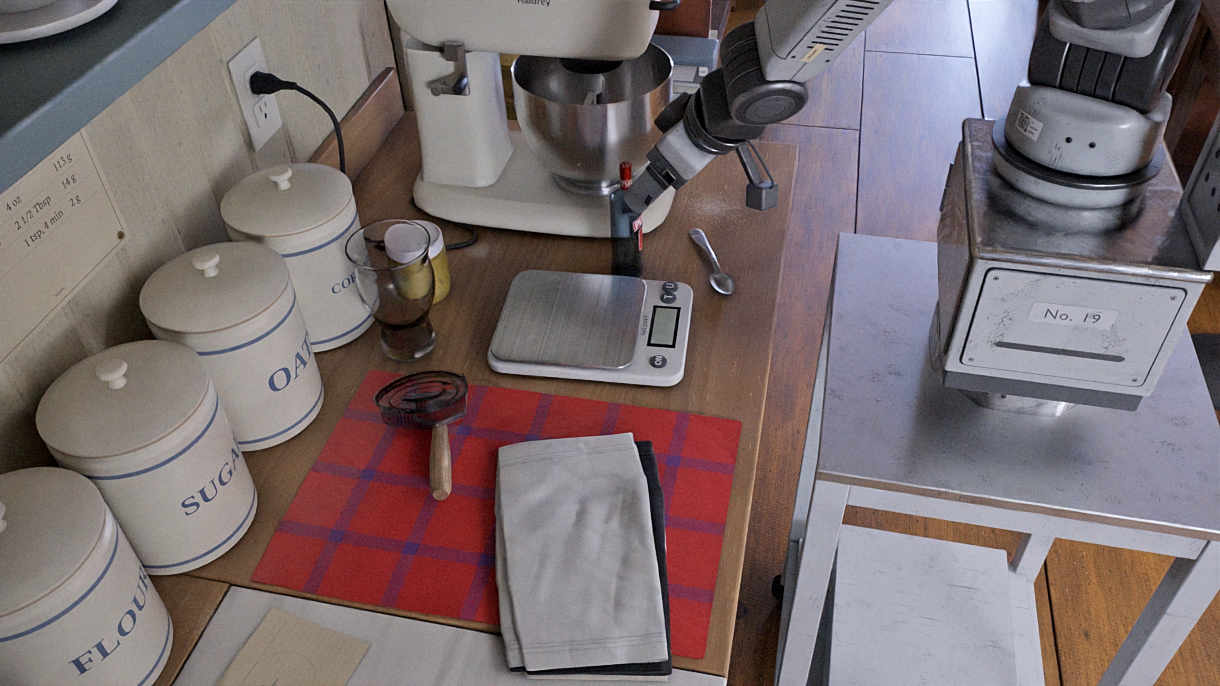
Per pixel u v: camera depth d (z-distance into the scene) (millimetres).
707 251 1218
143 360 842
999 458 1028
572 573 860
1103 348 950
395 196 1357
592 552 876
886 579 1556
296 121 1247
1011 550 1973
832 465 1028
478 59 1198
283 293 941
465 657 822
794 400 2309
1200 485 993
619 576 856
